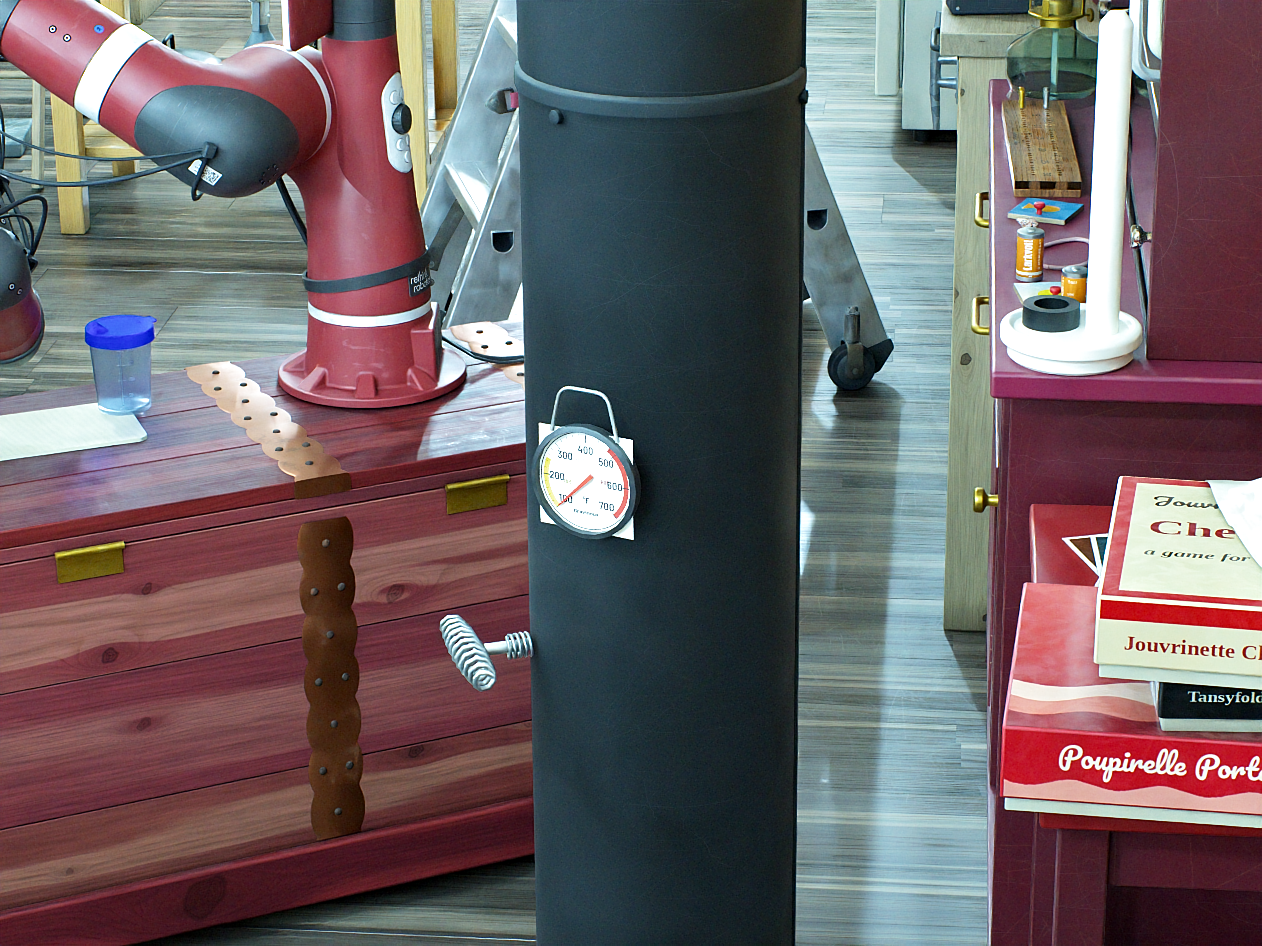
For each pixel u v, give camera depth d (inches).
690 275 66.00
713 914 71.61
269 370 142.37
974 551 163.62
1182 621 89.76
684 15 64.00
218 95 129.54
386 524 132.22
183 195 239.99
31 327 129.67
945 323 211.02
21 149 249.77
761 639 69.92
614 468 67.11
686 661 69.18
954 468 162.09
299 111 132.38
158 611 129.11
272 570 130.68
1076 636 98.03
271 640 131.73
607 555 68.49
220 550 129.39
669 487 67.66
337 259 137.04
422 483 132.32
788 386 68.64
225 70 130.85
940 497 182.51
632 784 70.30
